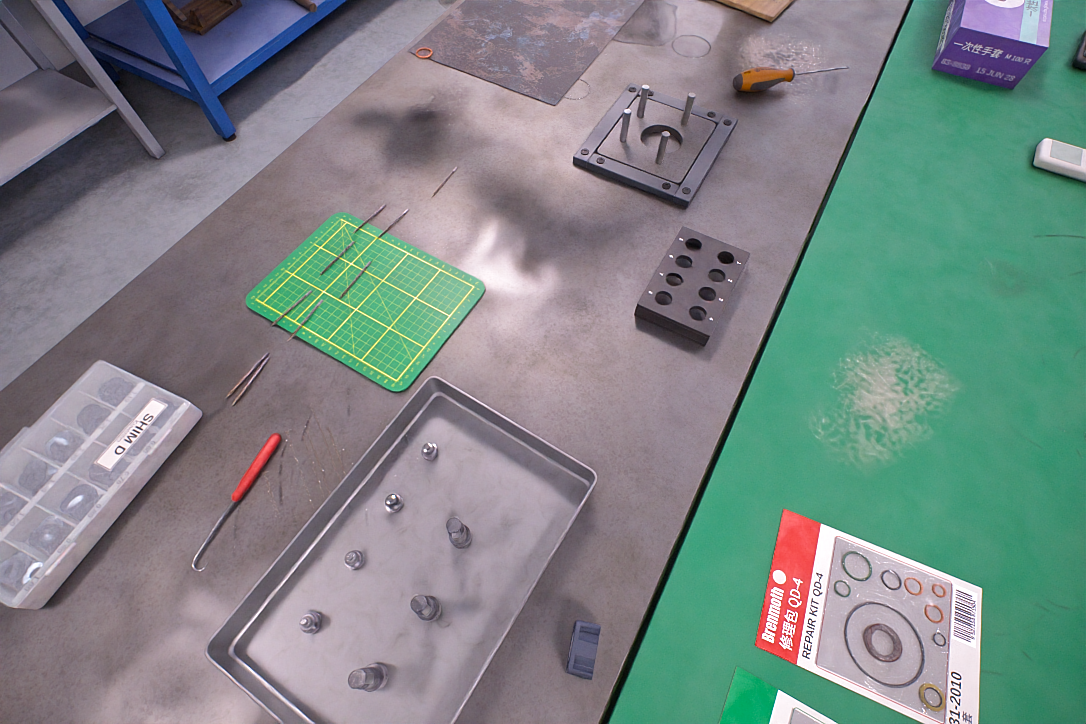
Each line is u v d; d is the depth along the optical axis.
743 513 0.528
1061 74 0.866
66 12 1.885
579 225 0.707
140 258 1.713
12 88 1.771
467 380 0.596
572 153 0.773
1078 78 0.861
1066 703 0.456
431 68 0.865
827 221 0.713
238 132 2.001
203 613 0.482
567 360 0.609
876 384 0.598
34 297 1.638
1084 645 0.476
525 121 0.805
